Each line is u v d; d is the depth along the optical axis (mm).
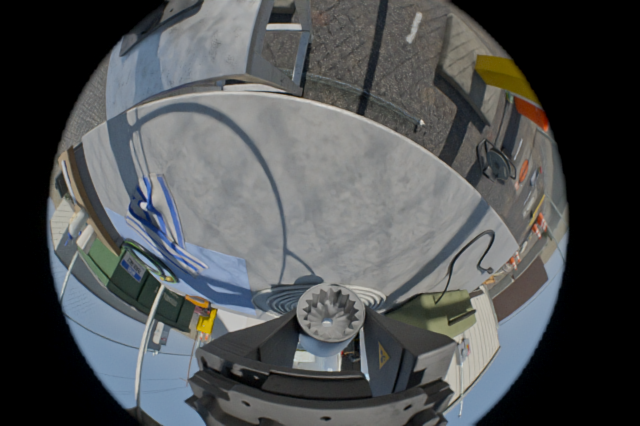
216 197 131
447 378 877
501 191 733
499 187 716
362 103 611
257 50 97
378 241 161
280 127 90
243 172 114
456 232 146
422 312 240
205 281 283
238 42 72
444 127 589
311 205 133
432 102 512
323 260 189
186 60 71
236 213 144
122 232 203
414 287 257
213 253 196
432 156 91
